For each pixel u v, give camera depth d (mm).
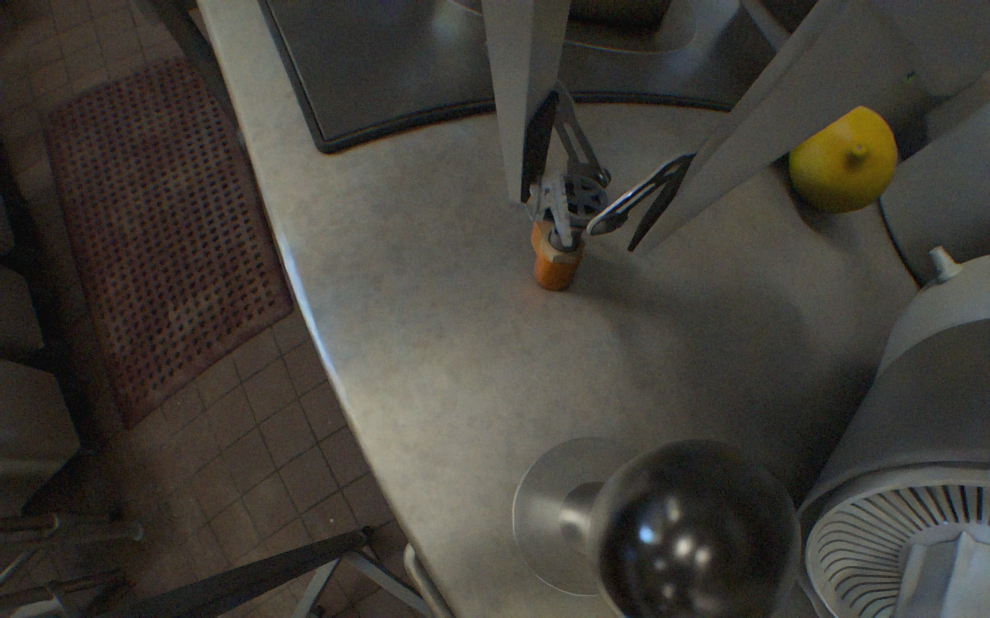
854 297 167
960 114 118
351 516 853
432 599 202
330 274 88
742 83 117
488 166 97
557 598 133
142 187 391
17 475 311
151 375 553
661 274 127
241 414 696
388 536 894
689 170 56
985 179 96
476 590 123
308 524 813
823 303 158
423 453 110
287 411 747
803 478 165
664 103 110
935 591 83
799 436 161
